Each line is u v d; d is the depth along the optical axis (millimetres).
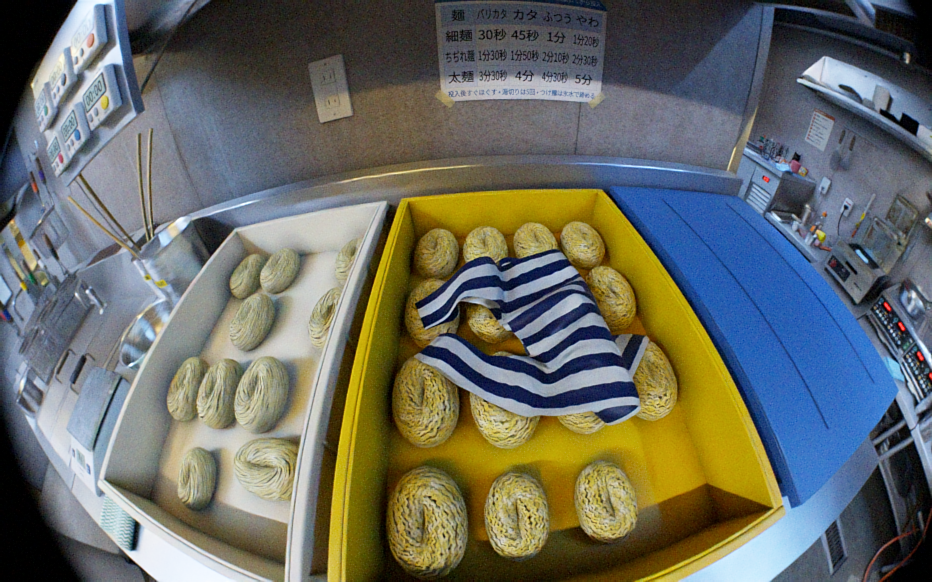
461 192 530
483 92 447
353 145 486
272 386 290
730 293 310
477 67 414
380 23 338
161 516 121
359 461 205
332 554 135
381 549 192
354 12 315
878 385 155
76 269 405
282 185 513
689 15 322
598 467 236
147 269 336
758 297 302
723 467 205
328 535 186
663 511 214
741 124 473
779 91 1311
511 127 499
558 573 184
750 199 1634
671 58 393
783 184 1264
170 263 365
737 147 516
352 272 363
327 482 217
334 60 364
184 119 343
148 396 220
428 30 360
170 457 213
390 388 323
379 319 313
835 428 149
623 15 344
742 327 269
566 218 553
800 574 327
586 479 230
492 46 390
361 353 270
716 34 338
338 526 152
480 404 285
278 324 411
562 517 227
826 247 1122
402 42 369
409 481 224
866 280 655
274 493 198
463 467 270
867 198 798
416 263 468
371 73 398
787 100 1268
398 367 361
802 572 329
